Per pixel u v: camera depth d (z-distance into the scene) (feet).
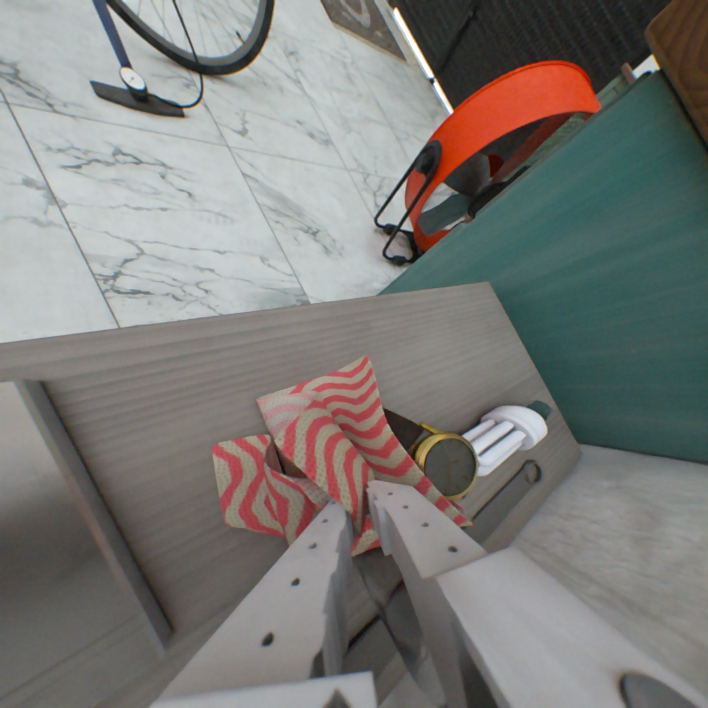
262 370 0.430
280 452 0.387
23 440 0.265
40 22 2.371
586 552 0.537
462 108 2.094
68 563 0.257
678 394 0.655
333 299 3.077
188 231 2.486
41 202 2.009
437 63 5.935
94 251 2.085
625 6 3.646
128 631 0.264
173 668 0.292
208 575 0.328
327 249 3.245
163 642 0.278
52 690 0.233
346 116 4.208
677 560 0.473
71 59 2.411
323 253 3.197
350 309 0.553
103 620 0.258
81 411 0.315
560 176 0.665
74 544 0.262
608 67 3.989
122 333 0.355
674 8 0.429
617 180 0.586
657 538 0.523
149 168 2.475
